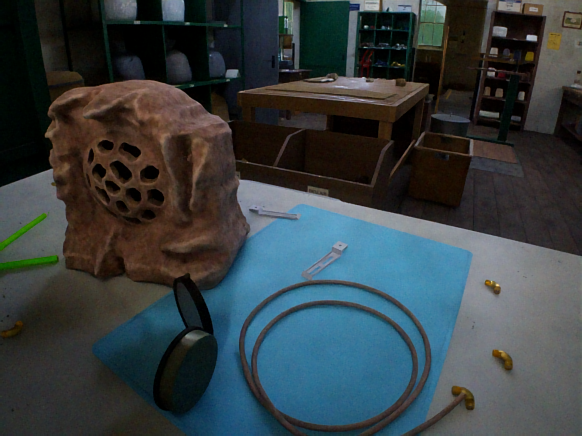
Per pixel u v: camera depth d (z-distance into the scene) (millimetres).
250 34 4156
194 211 412
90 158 415
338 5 6149
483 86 5409
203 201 415
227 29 4298
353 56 6637
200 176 390
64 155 411
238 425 272
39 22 2476
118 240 447
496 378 307
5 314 377
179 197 398
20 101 1008
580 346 331
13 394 280
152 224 441
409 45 5747
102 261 432
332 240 548
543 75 5139
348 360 336
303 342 358
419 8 5748
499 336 357
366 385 308
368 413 282
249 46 4233
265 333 365
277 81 4226
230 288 439
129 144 389
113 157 391
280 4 5643
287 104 2223
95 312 393
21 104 1014
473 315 391
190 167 399
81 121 390
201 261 425
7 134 996
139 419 274
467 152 2949
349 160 2122
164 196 415
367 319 388
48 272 460
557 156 4162
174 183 384
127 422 270
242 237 498
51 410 271
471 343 351
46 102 1041
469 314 392
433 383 306
